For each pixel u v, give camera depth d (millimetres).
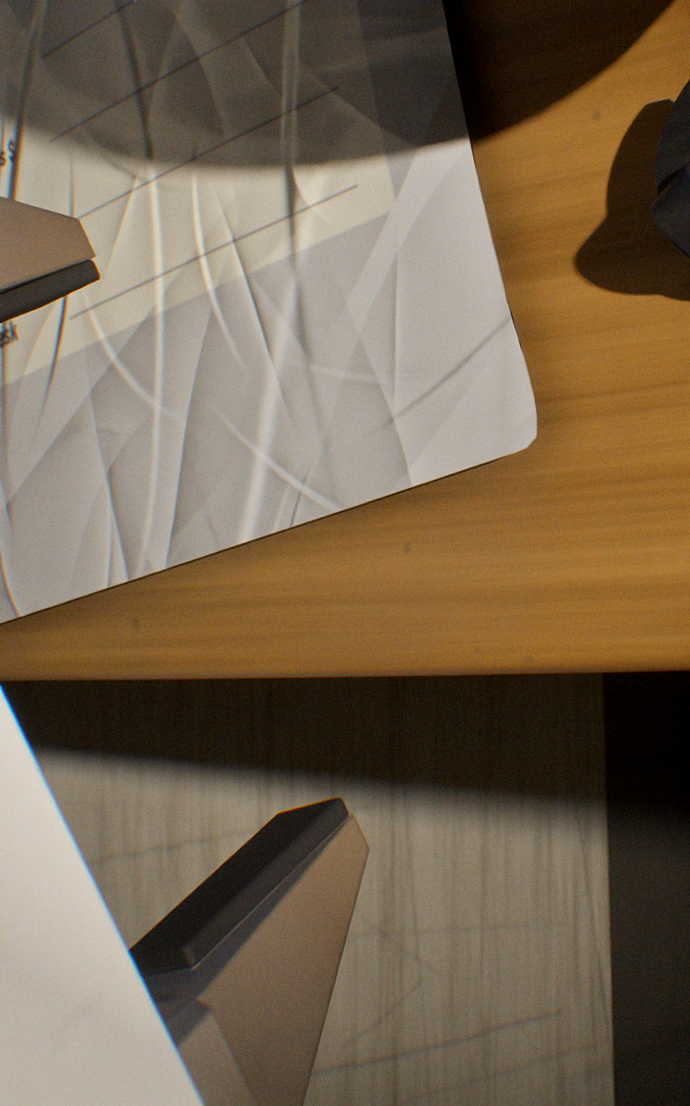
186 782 833
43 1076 111
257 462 367
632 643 316
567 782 1044
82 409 399
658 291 321
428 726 961
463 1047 951
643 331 322
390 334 348
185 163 384
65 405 402
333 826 172
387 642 350
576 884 1039
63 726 785
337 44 362
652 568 315
